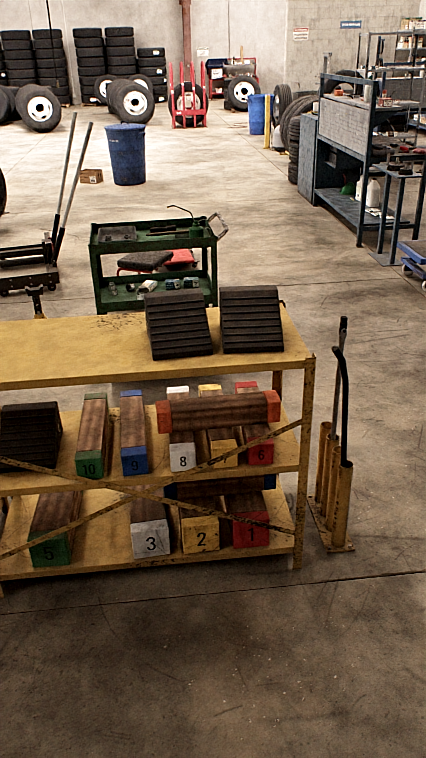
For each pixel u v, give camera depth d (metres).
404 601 2.214
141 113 15.364
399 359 3.876
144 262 4.507
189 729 1.824
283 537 2.352
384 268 5.413
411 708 1.860
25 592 2.303
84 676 1.988
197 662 2.021
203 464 2.062
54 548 2.211
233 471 2.094
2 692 1.947
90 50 20.479
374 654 2.027
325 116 6.747
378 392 3.524
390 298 4.787
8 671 2.012
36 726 1.846
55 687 1.957
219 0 21.111
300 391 3.561
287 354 1.937
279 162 10.307
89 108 20.583
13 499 2.600
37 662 2.039
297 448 2.192
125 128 8.504
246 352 1.955
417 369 3.753
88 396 2.389
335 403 2.331
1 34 20.196
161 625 2.154
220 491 2.356
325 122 6.764
